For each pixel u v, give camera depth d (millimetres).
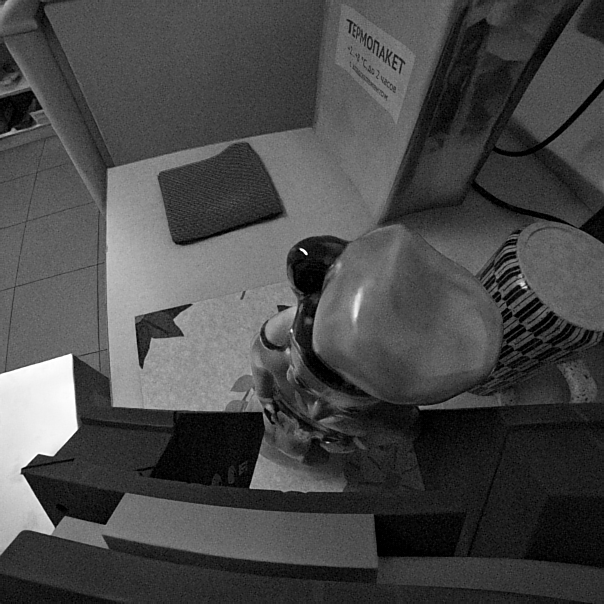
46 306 1270
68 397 294
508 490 54
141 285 296
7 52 1726
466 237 313
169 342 264
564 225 171
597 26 288
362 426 109
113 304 287
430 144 272
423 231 317
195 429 80
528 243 167
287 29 410
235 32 399
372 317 53
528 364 175
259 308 277
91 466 57
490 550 60
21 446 270
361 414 77
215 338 265
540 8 179
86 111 445
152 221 334
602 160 311
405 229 61
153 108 462
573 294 149
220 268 302
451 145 276
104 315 1242
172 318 275
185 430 75
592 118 310
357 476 209
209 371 251
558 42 321
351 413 77
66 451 66
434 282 58
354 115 315
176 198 338
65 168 1713
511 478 54
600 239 236
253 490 50
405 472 208
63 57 375
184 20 371
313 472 187
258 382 142
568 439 52
